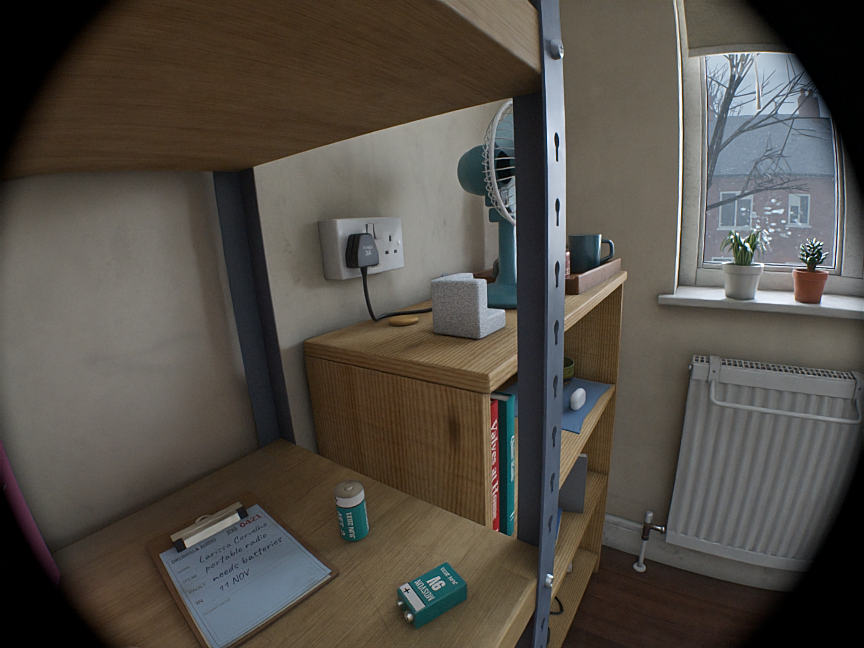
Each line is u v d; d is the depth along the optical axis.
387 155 0.686
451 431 0.431
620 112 1.040
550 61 0.212
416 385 0.445
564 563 0.850
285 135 0.304
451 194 0.862
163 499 0.403
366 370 0.490
